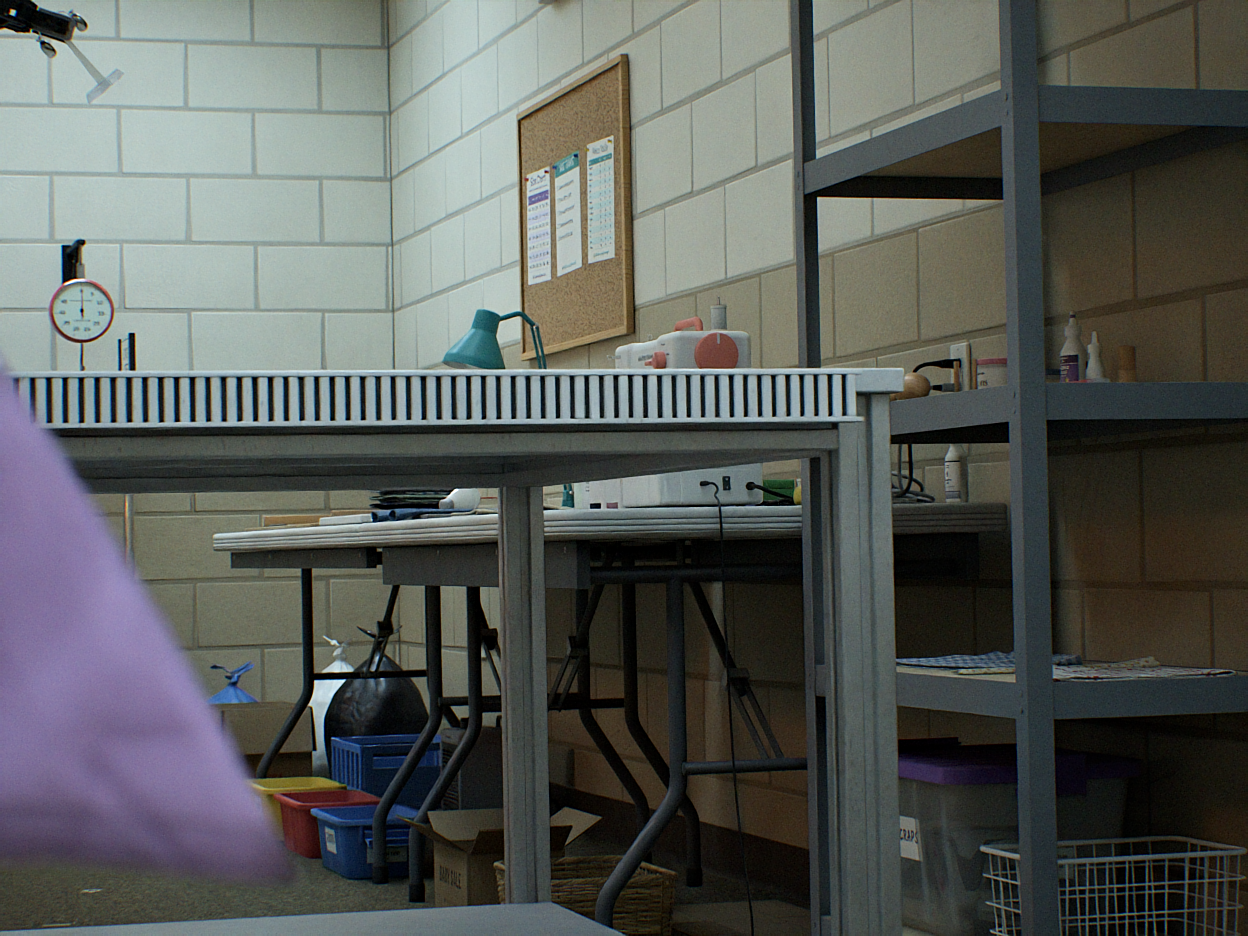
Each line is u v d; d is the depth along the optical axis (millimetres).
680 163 6316
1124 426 4275
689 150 6256
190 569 8859
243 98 8955
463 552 5168
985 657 4362
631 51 6652
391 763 8221
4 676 453
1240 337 3982
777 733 5768
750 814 5929
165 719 465
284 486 3644
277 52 8990
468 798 7059
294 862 6544
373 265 9052
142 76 8869
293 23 9007
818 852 4421
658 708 6510
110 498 8798
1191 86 4110
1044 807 3698
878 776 2534
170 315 8869
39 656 456
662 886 4974
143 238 8854
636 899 4963
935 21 4975
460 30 8199
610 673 6867
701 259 6188
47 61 8791
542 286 7353
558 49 7233
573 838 5438
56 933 3502
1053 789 3703
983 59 4788
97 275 8810
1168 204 4177
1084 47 4431
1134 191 4281
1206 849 4091
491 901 5380
